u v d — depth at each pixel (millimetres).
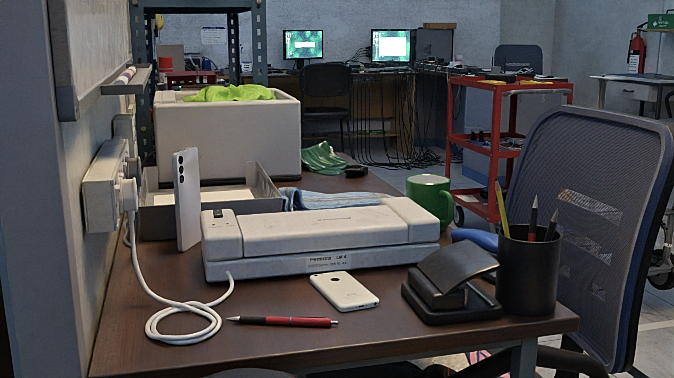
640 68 5523
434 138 6358
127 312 851
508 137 3755
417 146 6335
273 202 1175
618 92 5199
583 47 6377
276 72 5426
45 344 672
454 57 6276
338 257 976
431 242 1016
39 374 678
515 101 3757
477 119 4795
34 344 669
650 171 1087
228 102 1511
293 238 952
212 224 976
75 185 760
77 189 773
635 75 5211
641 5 5543
